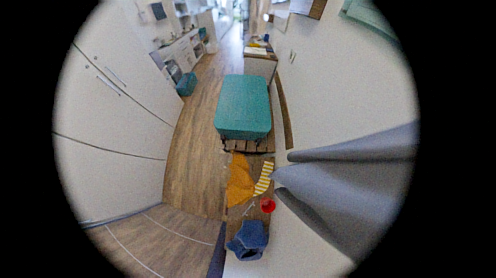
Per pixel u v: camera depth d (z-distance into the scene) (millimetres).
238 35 3106
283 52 536
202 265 185
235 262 246
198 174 1021
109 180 257
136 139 601
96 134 209
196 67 1936
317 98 274
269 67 721
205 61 2038
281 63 600
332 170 104
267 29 860
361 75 84
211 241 433
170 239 318
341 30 85
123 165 425
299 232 195
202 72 1819
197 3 1269
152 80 712
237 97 562
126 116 480
